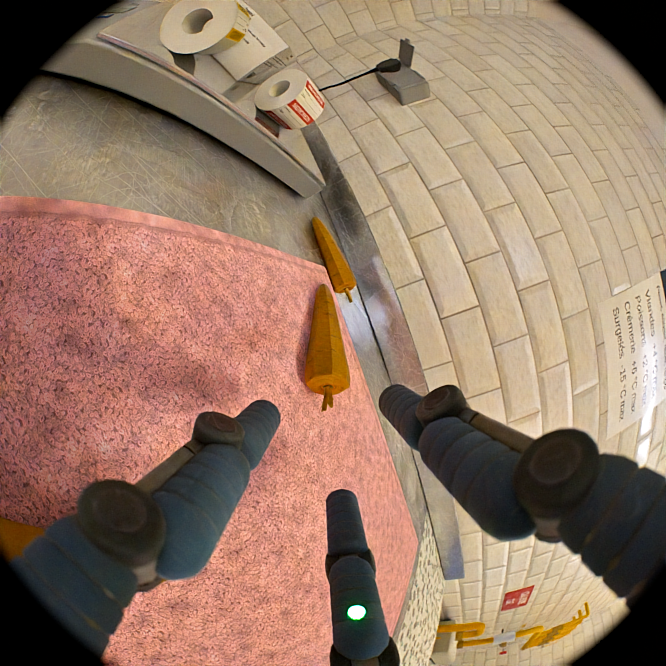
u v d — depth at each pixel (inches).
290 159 8.73
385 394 3.75
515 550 12.93
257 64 4.96
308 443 6.04
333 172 15.81
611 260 8.85
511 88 8.89
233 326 5.08
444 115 12.34
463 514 15.24
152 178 3.67
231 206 6.36
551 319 11.88
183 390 3.48
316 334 7.33
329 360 6.49
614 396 9.42
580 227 9.79
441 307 14.95
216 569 2.34
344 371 6.55
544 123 8.77
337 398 8.34
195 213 4.91
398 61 10.17
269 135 6.96
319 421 6.87
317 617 3.11
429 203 14.29
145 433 2.58
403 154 14.33
